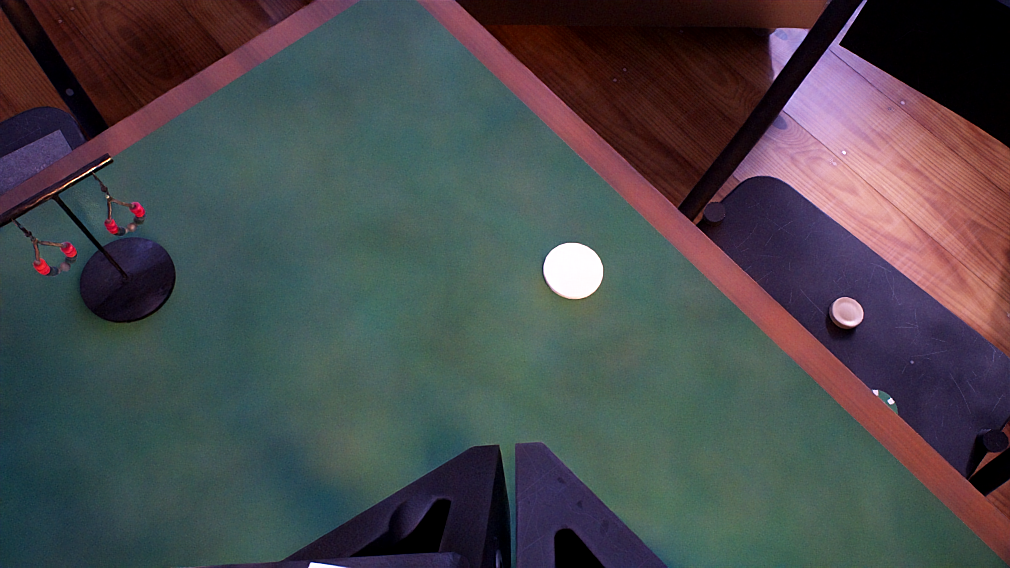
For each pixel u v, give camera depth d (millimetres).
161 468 496
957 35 709
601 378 529
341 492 495
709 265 566
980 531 505
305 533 485
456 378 525
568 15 1410
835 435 522
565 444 512
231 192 568
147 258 542
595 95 1507
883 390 835
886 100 1532
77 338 524
